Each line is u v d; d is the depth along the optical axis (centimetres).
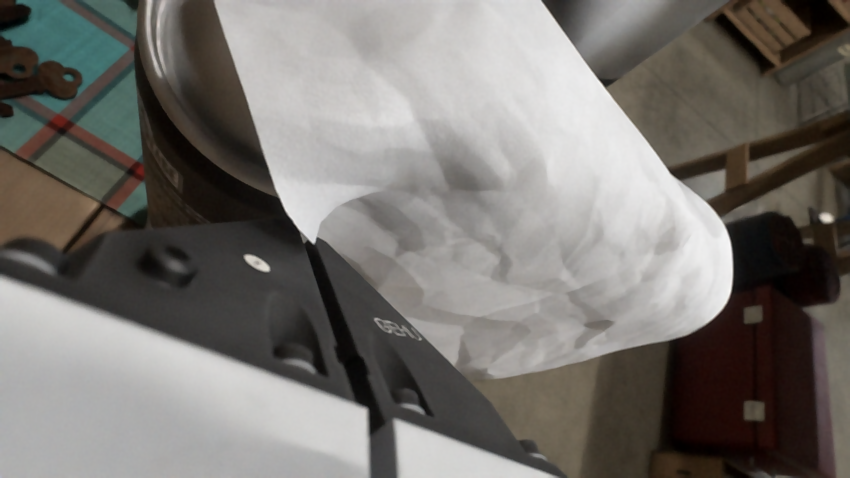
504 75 10.1
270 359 5.3
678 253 15.8
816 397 158.5
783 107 304.4
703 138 243.7
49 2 29.0
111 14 30.6
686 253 16.2
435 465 5.6
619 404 163.5
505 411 140.9
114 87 29.4
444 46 9.3
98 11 30.2
